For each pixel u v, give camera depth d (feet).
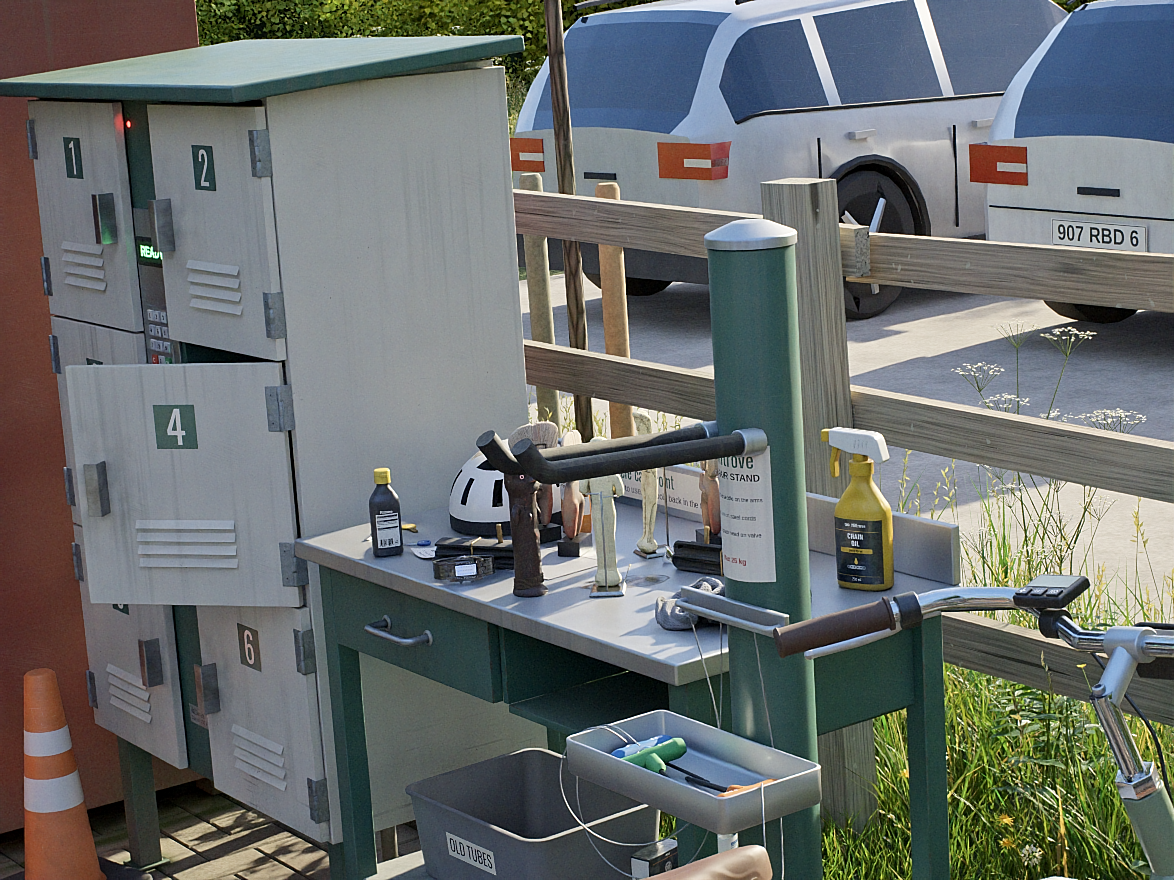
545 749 13.270
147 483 13.017
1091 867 13.316
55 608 16.006
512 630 11.328
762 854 6.862
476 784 13.091
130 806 15.681
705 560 11.342
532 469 8.244
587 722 11.033
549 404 20.580
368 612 12.223
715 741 9.268
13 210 15.470
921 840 11.130
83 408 13.027
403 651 11.995
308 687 13.022
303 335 12.707
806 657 8.378
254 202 12.553
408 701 13.407
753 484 8.896
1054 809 14.904
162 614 14.385
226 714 13.893
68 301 14.757
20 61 15.368
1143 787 7.751
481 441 8.412
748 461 8.883
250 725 13.661
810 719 9.157
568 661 11.550
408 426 13.173
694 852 10.240
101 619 15.190
